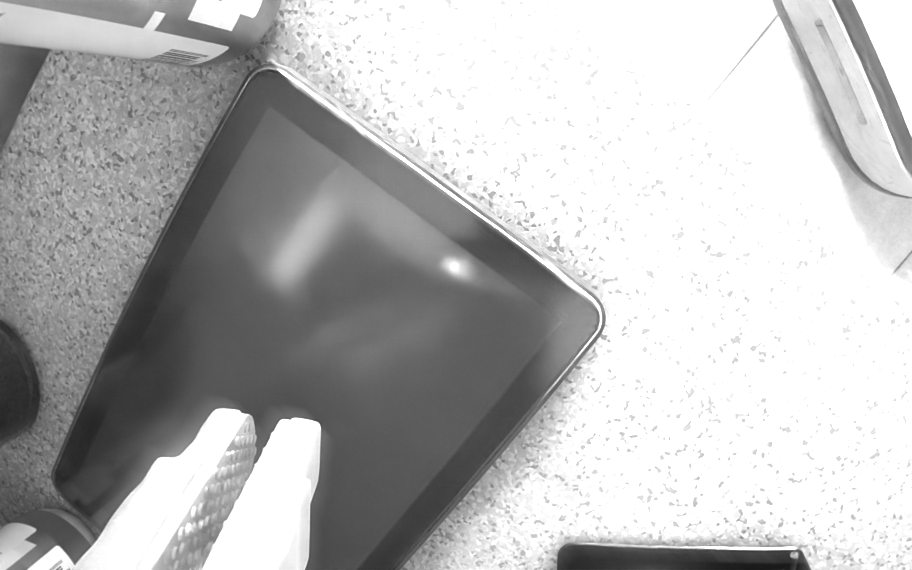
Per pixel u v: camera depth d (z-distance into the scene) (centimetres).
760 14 87.8
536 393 19.7
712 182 18.8
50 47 12.8
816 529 20.6
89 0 11.6
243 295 20.6
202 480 14.9
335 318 20.3
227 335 21.0
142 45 14.8
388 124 20.1
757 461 20.4
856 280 18.7
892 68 63.6
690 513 21.2
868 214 91.1
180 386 21.8
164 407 22.1
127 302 21.5
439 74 19.5
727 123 18.5
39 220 23.0
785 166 91.9
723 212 19.0
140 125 21.5
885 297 18.6
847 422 19.6
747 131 91.8
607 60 18.6
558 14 18.5
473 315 19.5
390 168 19.0
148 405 22.2
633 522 21.6
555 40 18.7
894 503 19.9
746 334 19.6
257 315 20.7
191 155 21.4
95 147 21.9
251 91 19.1
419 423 20.6
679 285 19.7
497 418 20.1
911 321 18.6
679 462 20.9
